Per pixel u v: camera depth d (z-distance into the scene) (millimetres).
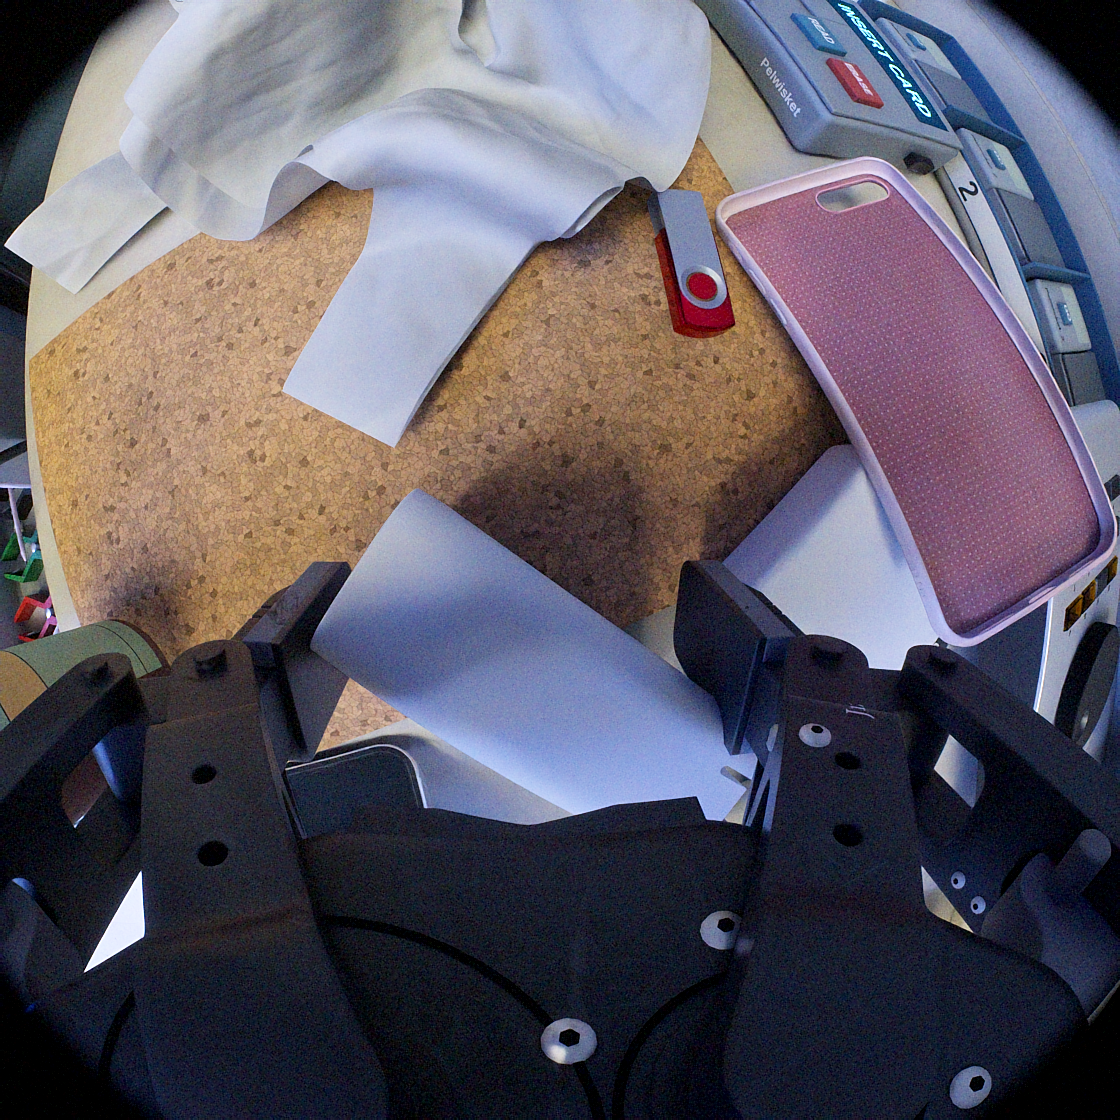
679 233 140
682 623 107
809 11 126
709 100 154
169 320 126
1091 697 134
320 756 149
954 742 191
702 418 155
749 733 77
